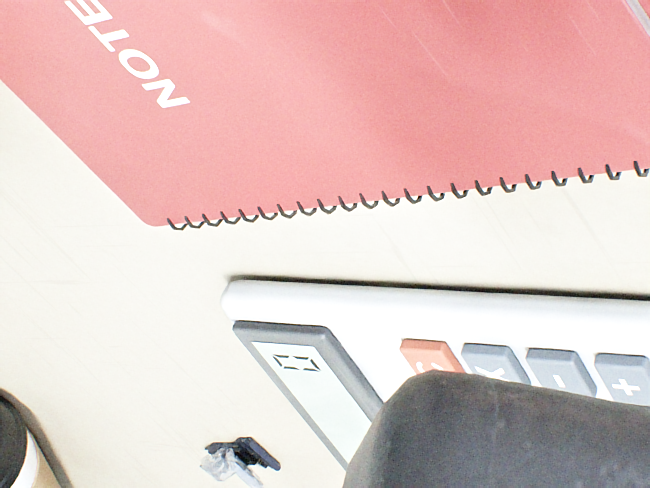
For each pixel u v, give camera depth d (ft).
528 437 0.241
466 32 1.251
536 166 1.357
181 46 1.416
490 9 1.218
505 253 1.556
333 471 2.153
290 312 1.720
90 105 1.556
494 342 1.598
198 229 1.754
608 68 1.221
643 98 1.233
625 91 1.235
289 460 2.181
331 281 1.733
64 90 1.552
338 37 1.318
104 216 1.814
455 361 1.646
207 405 2.136
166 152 1.572
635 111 1.249
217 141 1.520
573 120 1.288
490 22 1.230
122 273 1.914
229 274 1.811
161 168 1.601
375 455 0.246
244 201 1.591
